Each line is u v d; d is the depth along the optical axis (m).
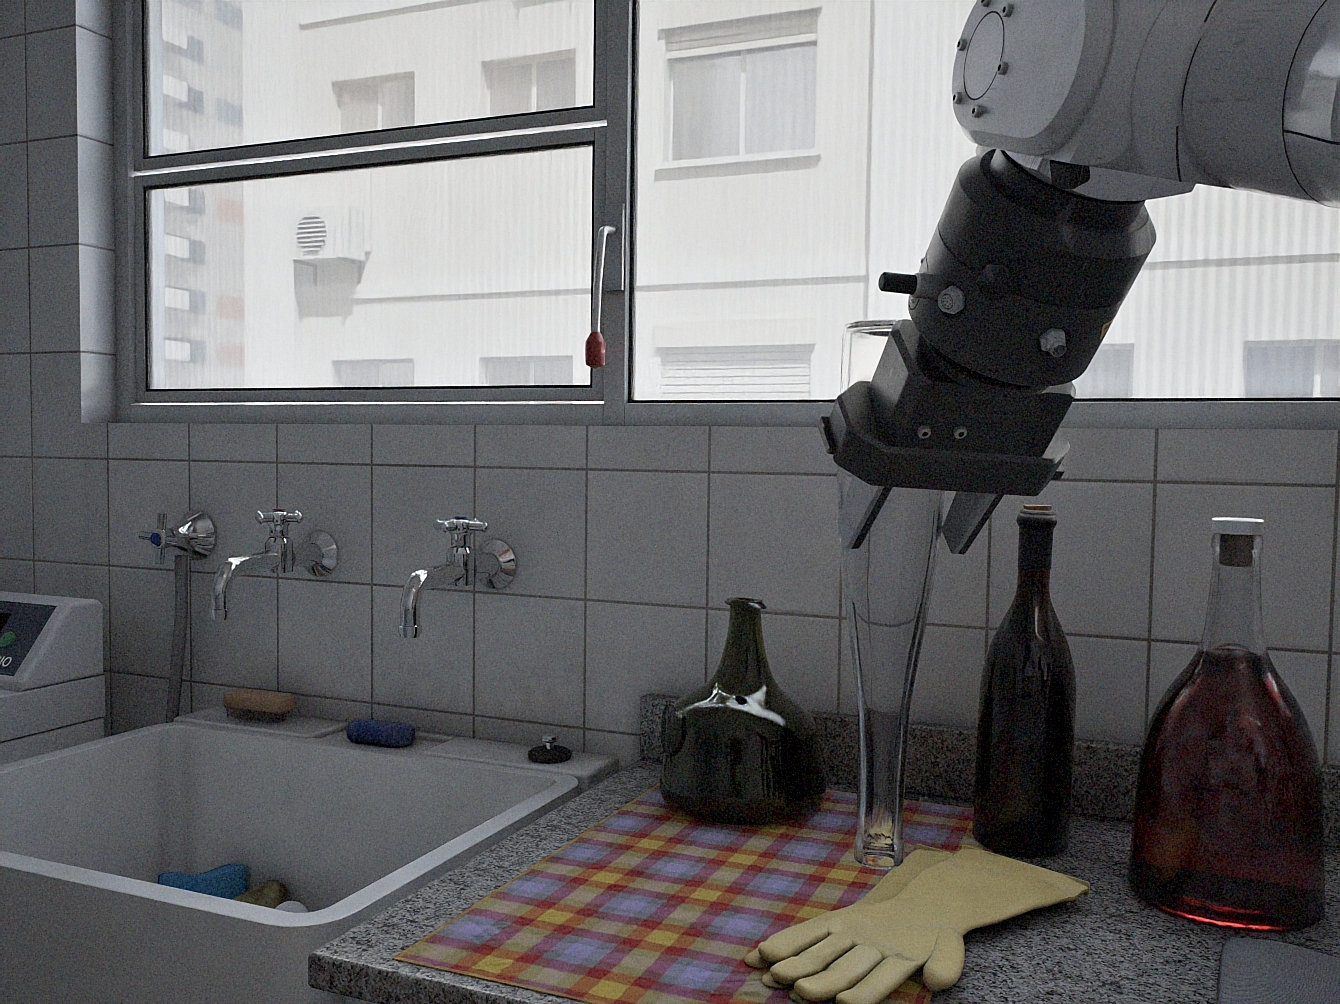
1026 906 0.835
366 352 1.516
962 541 0.619
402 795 1.308
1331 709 1.031
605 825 1.046
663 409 1.335
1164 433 1.074
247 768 1.396
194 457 1.539
